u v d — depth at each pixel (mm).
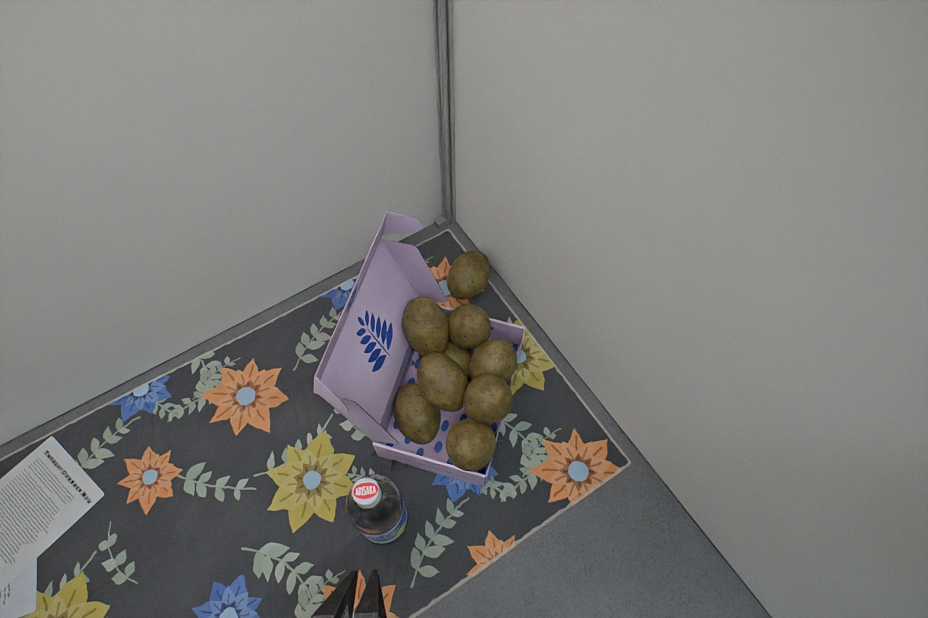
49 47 565
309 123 806
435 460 861
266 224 906
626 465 916
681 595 824
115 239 772
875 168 387
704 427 725
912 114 353
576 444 935
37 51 562
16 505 900
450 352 940
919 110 348
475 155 931
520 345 952
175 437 950
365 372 844
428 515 884
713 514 813
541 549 858
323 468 922
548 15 605
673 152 543
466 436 821
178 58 640
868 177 394
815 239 453
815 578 673
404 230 843
